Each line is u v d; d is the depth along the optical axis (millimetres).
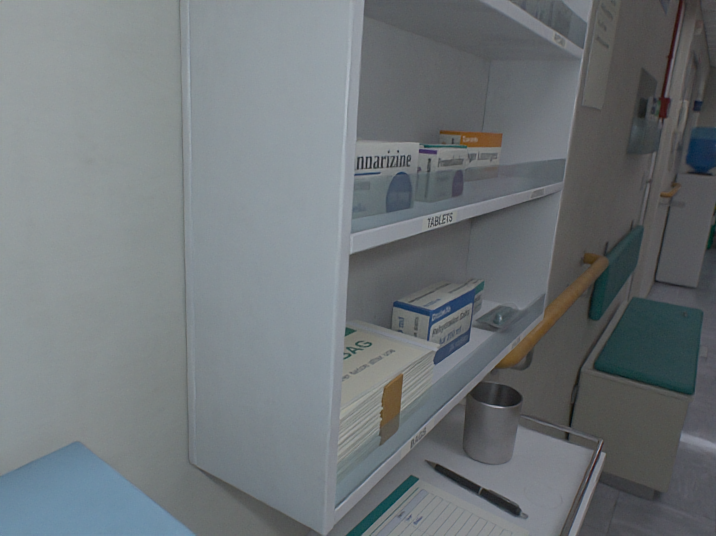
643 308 2628
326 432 328
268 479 364
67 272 304
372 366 435
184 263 372
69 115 288
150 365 364
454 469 701
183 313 380
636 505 1957
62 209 295
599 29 1268
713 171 6711
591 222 1687
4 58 258
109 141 310
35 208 283
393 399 427
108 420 345
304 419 336
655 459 1930
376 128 528
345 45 273
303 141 298
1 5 253
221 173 336
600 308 1942
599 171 1636
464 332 623
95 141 303
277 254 323
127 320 343
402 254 625
